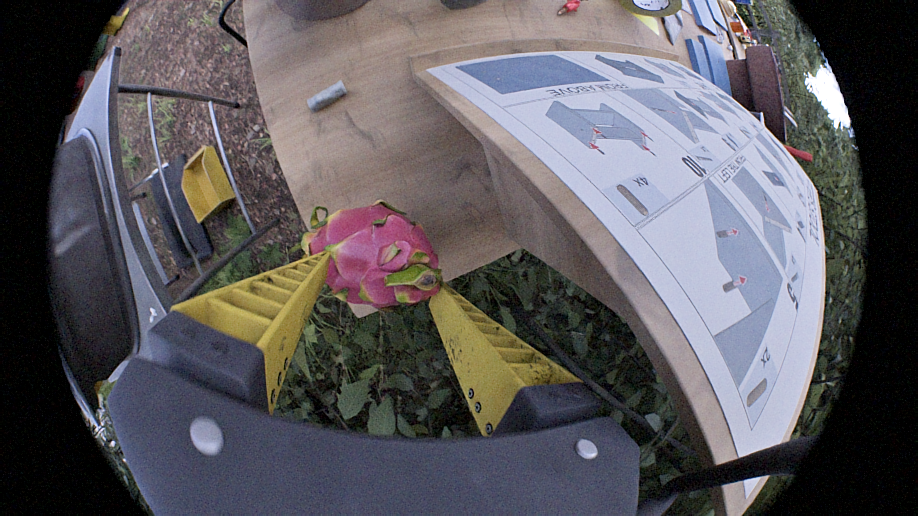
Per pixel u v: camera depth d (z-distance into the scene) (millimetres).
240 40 158
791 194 69
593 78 146
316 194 195
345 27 152
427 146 210
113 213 119
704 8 220
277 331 54
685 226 69
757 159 92
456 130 213
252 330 52
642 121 109
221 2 388
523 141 100
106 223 106
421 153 211
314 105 162
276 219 809
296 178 185
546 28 198
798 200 65
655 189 79
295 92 161
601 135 101
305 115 170
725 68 297
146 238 582
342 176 197
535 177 88
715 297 52
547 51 189
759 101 241
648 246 66
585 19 202
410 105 194
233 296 58
